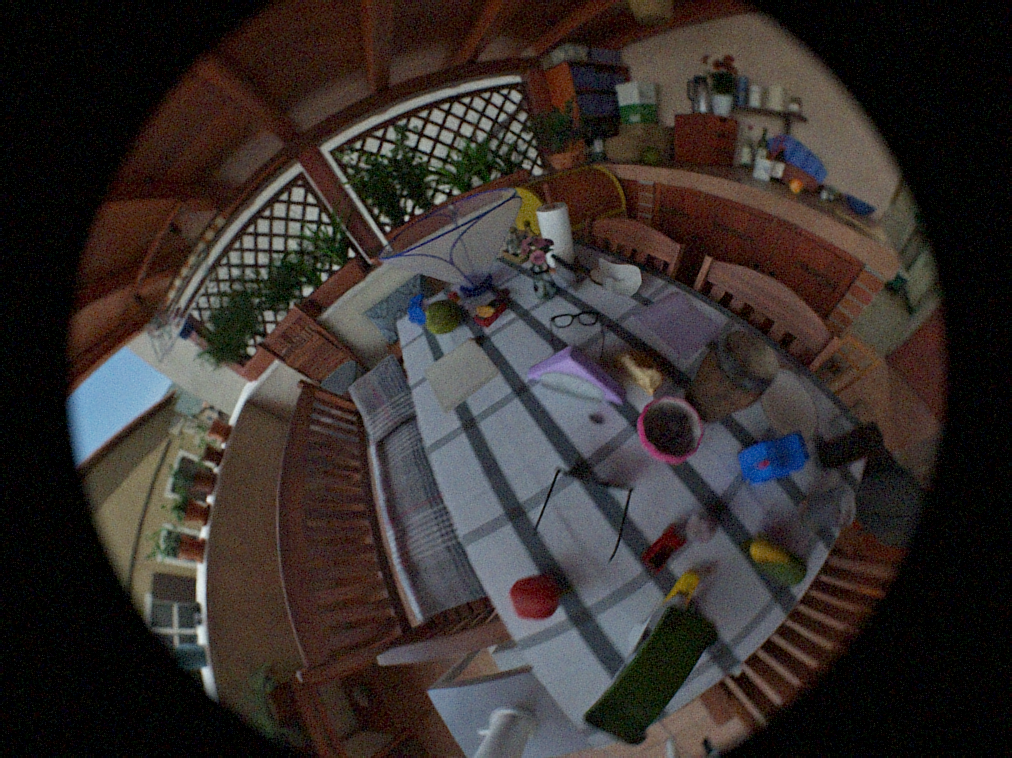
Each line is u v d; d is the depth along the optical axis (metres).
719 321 0.453
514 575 0.304
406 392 0.962
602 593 0.245
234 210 0.552
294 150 0.574
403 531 0.687
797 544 0.135
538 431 0.463
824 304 0.409
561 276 0.738
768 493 0.217
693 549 0.233
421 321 0.835
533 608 0.220
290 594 0.253
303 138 0.558
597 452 0.398
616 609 0.220
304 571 0.333
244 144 0.347
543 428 0.464
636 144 0.854
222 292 0.672
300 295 1.167
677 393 0.402
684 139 0.728
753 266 0.696
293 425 0.642
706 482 0.287
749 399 0.230
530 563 0.312
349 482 0.716
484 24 0.329
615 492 0.343
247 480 0.810
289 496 0.460
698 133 0.615
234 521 0.574
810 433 0.211
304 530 0.427
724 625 0.126
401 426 0.979
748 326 0.408
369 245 1.215
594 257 0.782
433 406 0.593
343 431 0.872
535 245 0.533
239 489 0.721
